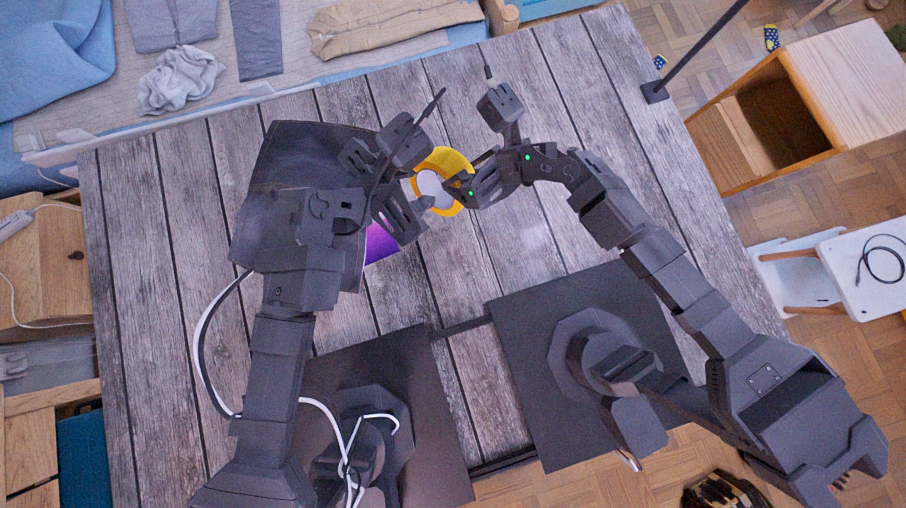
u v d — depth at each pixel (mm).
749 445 277
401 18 1115
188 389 716
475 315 747
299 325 285
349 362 702
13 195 1110
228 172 813
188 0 1130
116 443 696
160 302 752
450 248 777
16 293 949
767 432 265
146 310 749
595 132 834
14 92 988
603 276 738
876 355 1442
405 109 847
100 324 743
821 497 258
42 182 1090
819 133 1211
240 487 265
